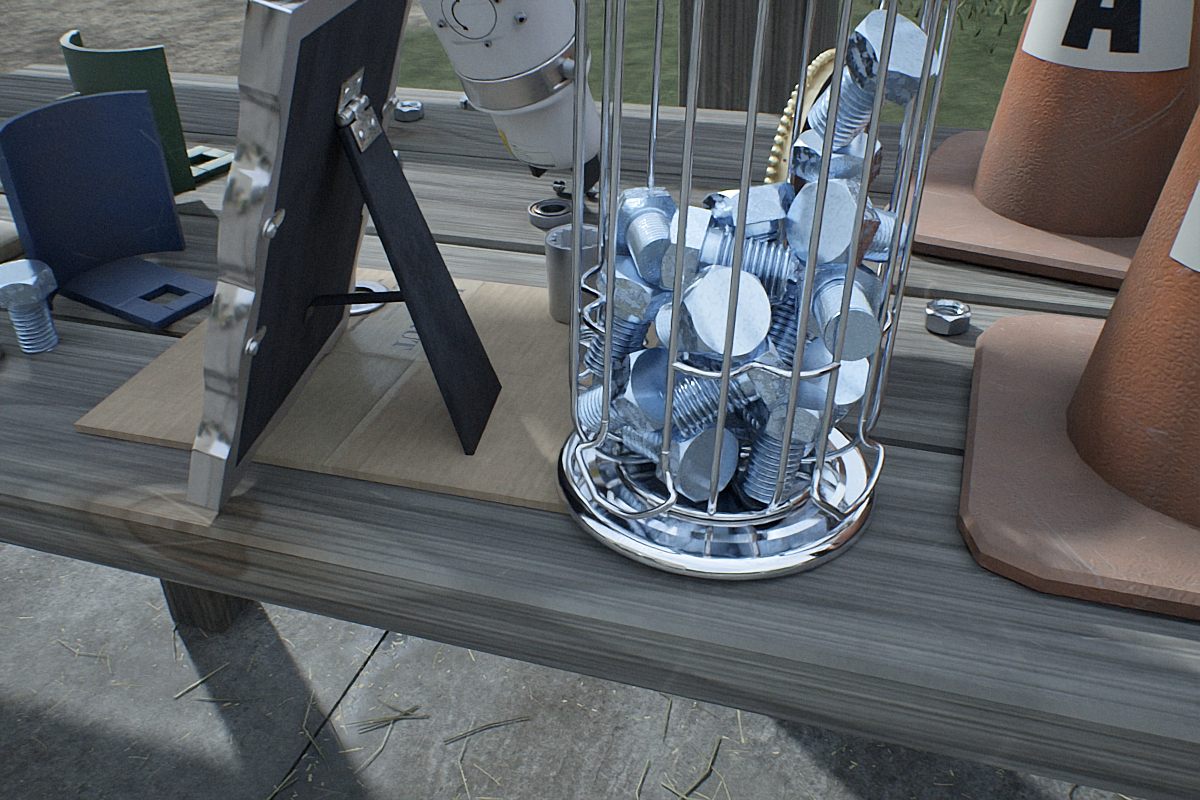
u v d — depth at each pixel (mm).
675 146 798
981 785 1069
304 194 410
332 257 486
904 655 371
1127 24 573
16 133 574
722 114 855
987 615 386
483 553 423
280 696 1195
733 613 391
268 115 354
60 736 1156
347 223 492
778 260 375
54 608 1324
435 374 454
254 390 433
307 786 1093
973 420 469
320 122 399
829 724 385
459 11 589
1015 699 355
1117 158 599
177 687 1210
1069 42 590
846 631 381
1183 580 380
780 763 1099
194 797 1086
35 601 1335
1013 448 449
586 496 428
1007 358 509
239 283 390
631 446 436
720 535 409
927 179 697
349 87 417
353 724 1159
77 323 594
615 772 1096
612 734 1137
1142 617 382
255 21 333
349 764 1115
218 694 1200
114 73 691
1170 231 394
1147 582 380
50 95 960
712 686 394
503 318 573
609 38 386
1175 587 377
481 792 1081
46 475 475
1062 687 357
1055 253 601
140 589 1348
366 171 423
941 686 361
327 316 515
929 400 503
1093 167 604
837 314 369
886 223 395
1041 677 361
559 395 508
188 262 656
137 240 649
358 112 423
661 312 396
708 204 397
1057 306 578
